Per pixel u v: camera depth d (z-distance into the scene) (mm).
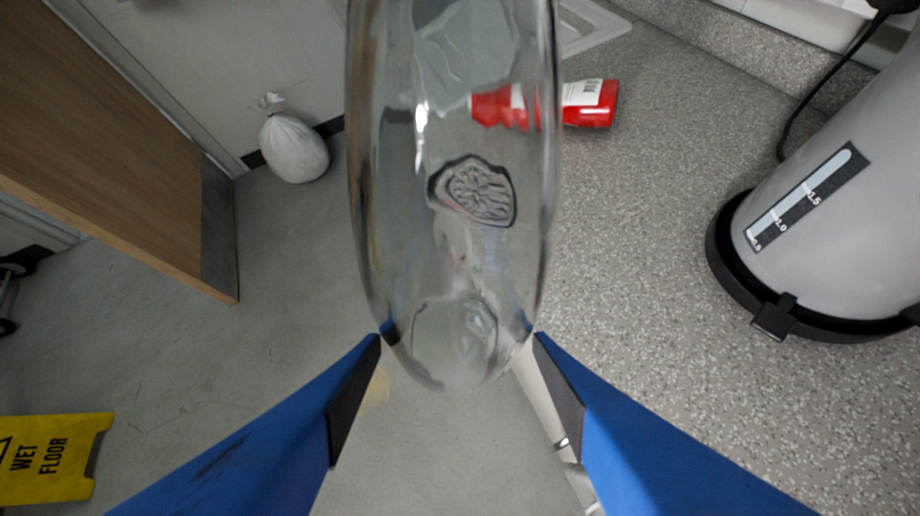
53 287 1774
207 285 1390
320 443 74
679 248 381
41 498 1101
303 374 1322
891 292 253
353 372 96
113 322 1594
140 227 1192
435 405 1190
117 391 1402
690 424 293
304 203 1826
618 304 358
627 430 69
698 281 358
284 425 70
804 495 259
